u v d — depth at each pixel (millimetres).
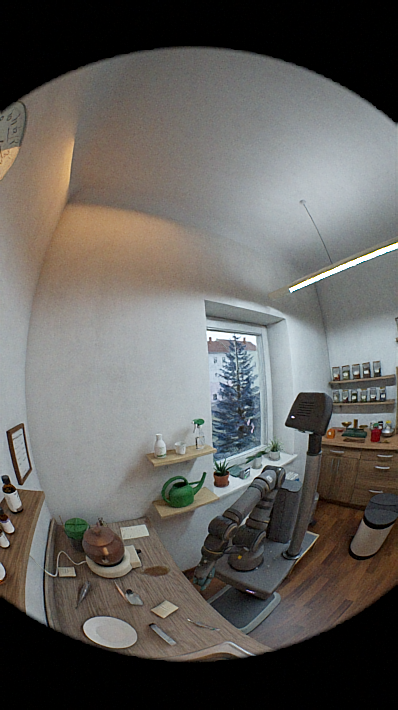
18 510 249
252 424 1636
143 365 1039
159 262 1182
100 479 811
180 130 569
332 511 1258
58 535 503
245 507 408
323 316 2314
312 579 464
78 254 924
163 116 448
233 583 317
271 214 1317
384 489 864
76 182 800
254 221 1435
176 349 1150
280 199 1121
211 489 1110
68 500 690
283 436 1726
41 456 684
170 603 233
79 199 933
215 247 1461
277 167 806
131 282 1071
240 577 329
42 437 711
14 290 531
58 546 421
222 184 1040
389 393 1404
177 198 1181
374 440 1190
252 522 475
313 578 471
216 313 1607
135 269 1094
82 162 656
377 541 378
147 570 422
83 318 912
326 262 1939
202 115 452
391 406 1354
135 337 1040
